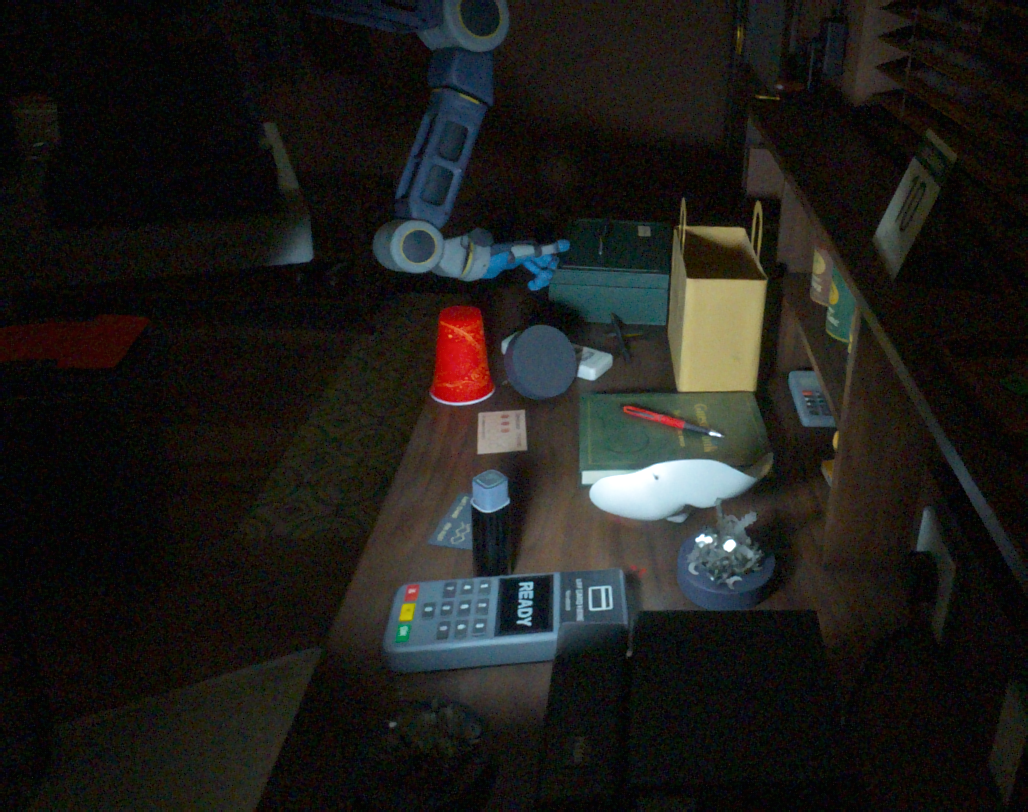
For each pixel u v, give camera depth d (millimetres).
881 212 979
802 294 1151
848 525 873
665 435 1054
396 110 3046
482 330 1121
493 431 1066
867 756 693
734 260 1332
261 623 1768
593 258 1391
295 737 663
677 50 3103
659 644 615
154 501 1931
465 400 1116
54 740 1299
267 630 1753
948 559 761
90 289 2810
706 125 3214
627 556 883
